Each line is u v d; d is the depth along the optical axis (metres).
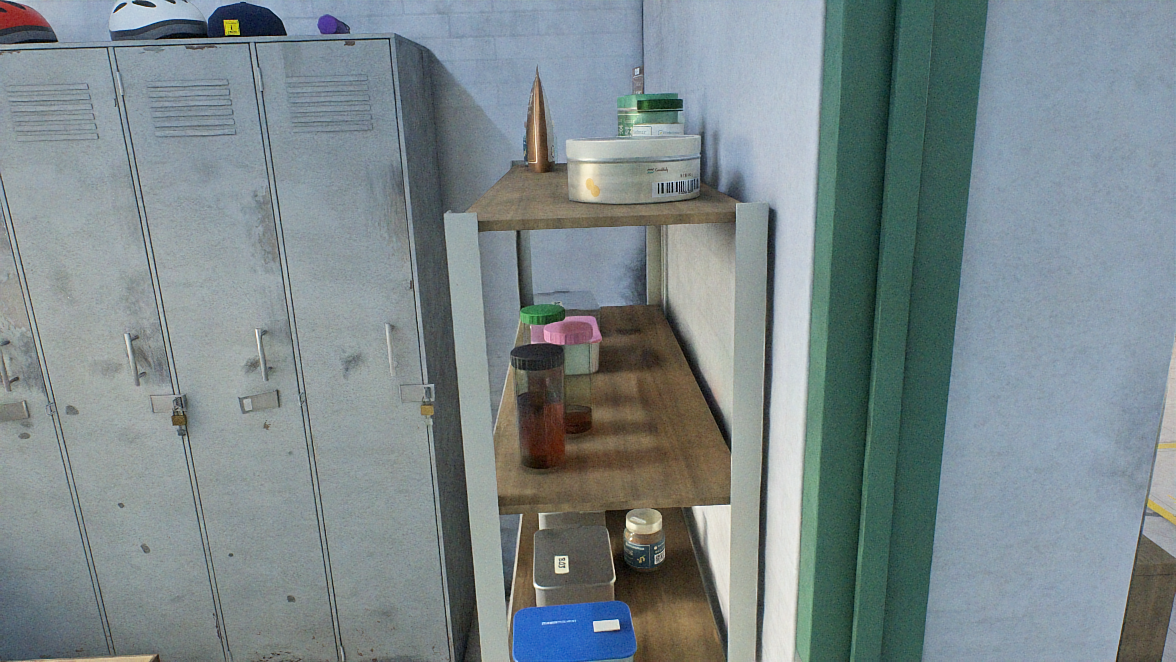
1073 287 0.743
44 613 2.128
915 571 0.772
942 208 0.673
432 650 2.201
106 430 1.987
